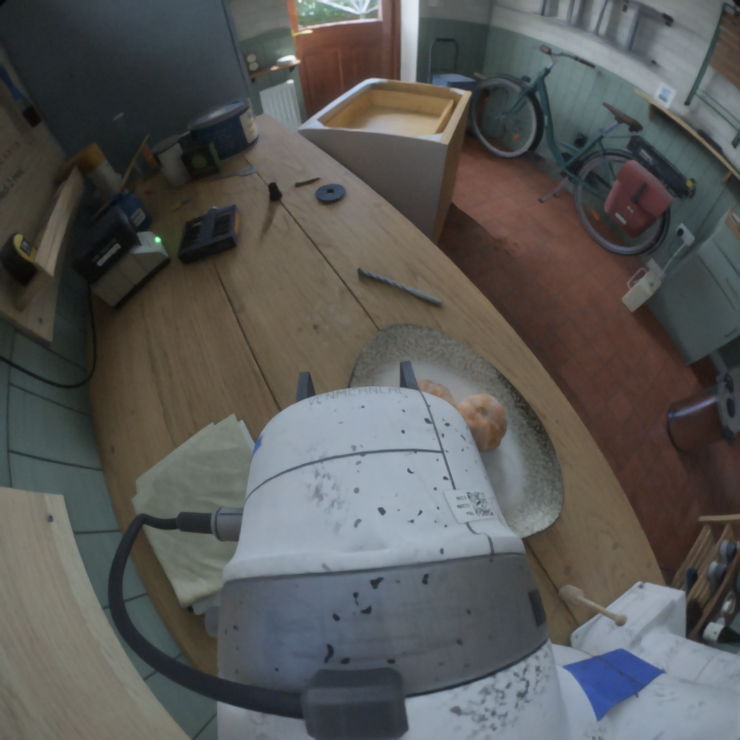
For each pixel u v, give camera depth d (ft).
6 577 0.245
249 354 1.157
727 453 3.230
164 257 1.332
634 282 4.646
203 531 0.247
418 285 1.239
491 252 5.002
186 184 1.718
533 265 4.888
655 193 2.736
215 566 0.825
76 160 1.098
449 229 5.229
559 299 4.611
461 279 1.245
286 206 1.478
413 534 0.169
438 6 3.057
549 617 0.736
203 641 0.740
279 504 0.204
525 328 4.422
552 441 0.982
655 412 3.769
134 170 1.965
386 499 0.192
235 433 1.026
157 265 1.338
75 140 1.238
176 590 0.762
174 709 0.434
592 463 0.937
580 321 4.443
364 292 1.236
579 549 0.823
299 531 0.180
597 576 0.769
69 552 0.551
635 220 3.454
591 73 2.943
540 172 6.120
